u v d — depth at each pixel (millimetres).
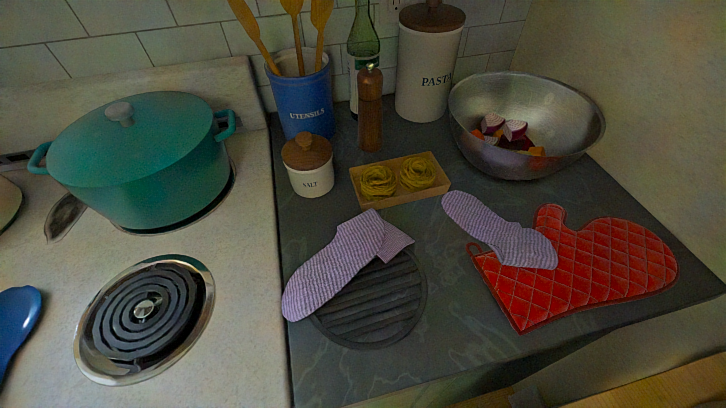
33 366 408
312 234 527
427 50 588
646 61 502
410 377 387
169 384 391
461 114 644
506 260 441
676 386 382
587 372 768
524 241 465
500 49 778
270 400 378
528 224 531
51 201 595
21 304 455
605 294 424
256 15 596
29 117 581
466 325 425
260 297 463
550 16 667
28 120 584
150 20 561
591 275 439
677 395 376
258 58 655
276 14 604
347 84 749
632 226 490
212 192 551
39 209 583
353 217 548
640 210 544
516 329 405
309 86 568
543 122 637
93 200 454
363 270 463
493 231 510
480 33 733
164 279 470
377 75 538
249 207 575
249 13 474
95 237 539
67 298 468
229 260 504
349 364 398
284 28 625
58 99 570
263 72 680
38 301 455
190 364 406
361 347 393
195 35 596
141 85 587
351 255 470
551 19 666
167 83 596
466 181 598
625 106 550
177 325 425
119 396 384
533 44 729
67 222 560
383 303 448
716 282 456
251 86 640
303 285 444
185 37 594
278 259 509
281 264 533
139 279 473
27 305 455
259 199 587
